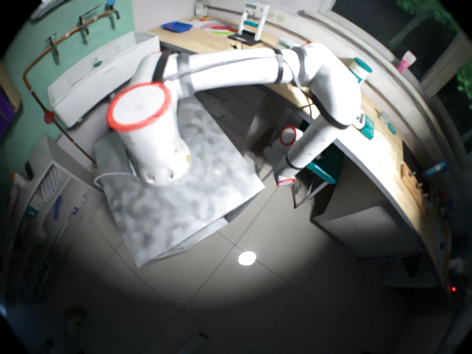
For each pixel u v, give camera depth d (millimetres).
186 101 495
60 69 321
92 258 811
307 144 432
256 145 1354
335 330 915
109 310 706
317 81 306
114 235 915
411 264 705
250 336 844
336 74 267
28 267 362
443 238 509
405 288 998
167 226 361
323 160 802
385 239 693
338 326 931
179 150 349
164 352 680
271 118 1059
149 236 344
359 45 508
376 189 673
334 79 271
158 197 379
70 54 315
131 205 358
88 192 882
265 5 432
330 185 1365
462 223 458
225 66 288
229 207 404
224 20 756
